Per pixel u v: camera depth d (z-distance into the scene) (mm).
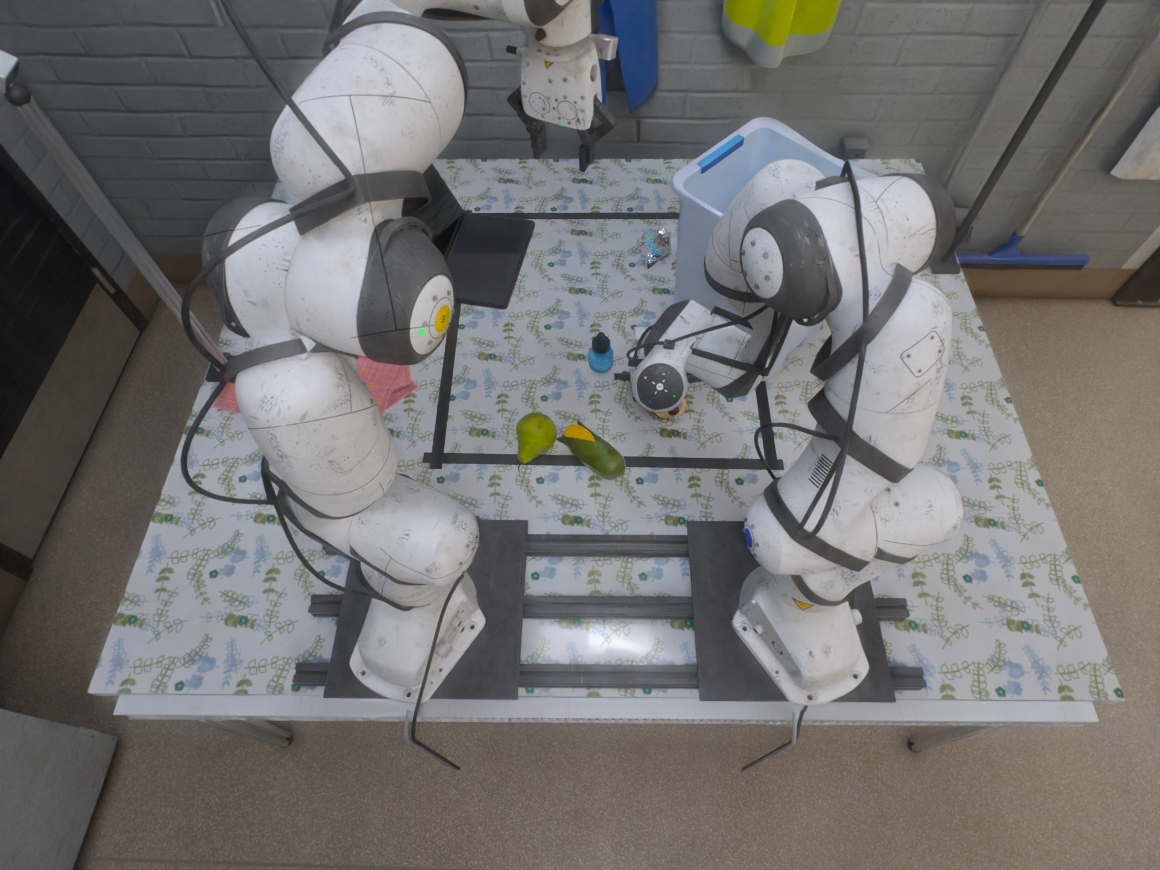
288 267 536
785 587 934
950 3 1626
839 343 665
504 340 1432
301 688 1070
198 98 1885
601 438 1248
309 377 560
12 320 1855
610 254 1562
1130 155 1885
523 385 1371
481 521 1177
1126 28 1663
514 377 1382
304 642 1107
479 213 1634
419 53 544
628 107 1874
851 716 1049
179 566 1175
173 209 2219
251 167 2073
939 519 771
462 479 1261
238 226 554
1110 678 1073
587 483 1256
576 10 777
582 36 807
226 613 1132
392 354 550
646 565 1173
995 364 1394
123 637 1112
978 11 1639
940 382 649
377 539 759
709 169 1222
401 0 651
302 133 497
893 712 1051
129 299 2308
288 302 544
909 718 1047
